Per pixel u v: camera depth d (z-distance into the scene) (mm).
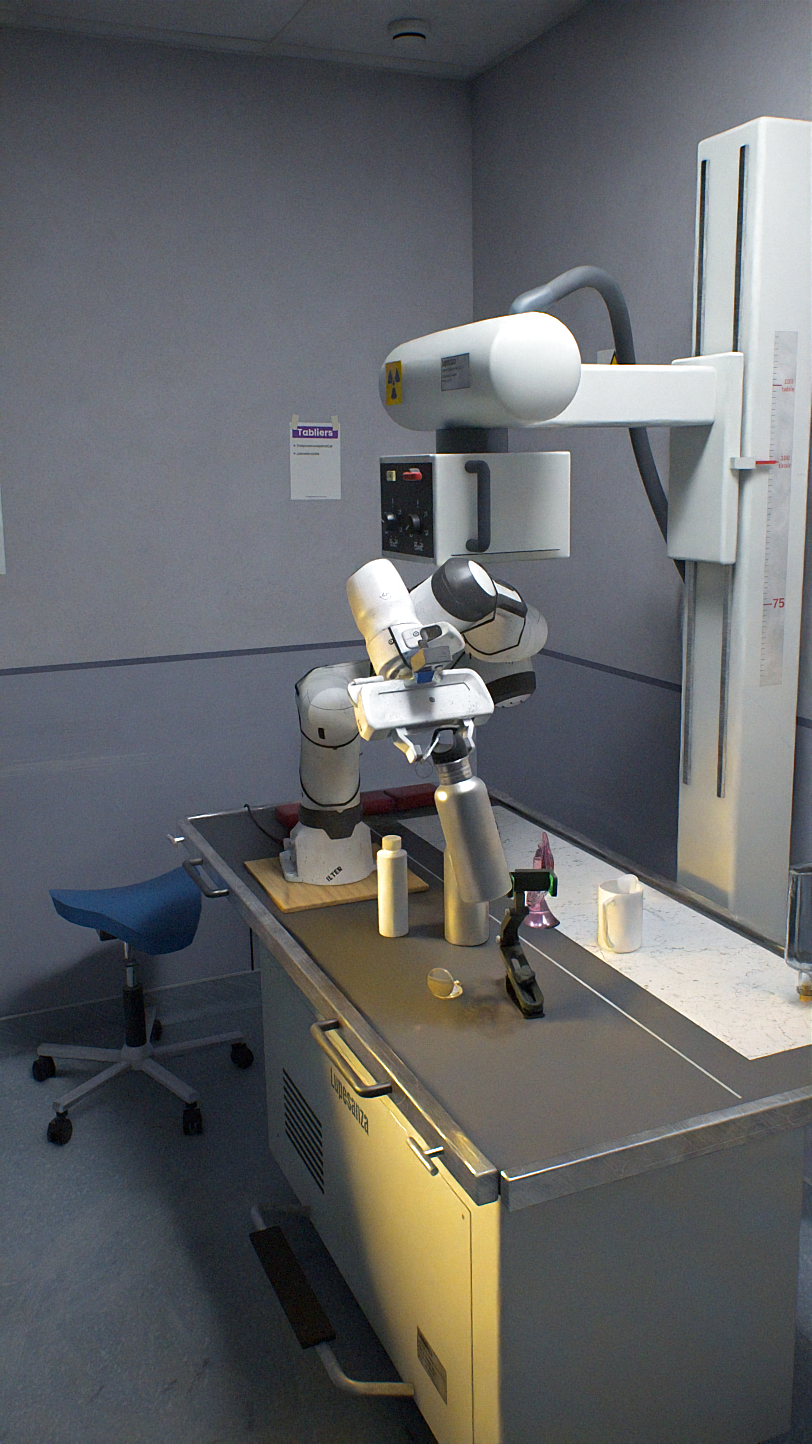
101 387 3096
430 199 3351
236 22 2863
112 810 3312
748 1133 1440
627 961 1889
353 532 3441
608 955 1913
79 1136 2898
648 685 2838
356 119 3229
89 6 2747
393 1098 1543
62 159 2962
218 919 3496
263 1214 2583
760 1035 1641
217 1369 2146
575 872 2298
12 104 2896
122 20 2837
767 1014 1702
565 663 3182
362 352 3354
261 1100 3043
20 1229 2551
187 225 3107
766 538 2134
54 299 3013
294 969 1905
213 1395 2087
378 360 3377
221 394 3221
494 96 3224
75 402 3078
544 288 1958
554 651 3228
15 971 3288
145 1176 2729
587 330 2925
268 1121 2670
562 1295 1652
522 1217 1600
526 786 3455
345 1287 2350
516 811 2705
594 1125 1430
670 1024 1680
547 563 3216
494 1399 1655
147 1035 3193
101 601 3196
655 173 2618
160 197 3068
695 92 2470
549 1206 1614
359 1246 2141
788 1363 1860
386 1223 1992
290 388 3292
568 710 3192
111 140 2998
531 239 3123
